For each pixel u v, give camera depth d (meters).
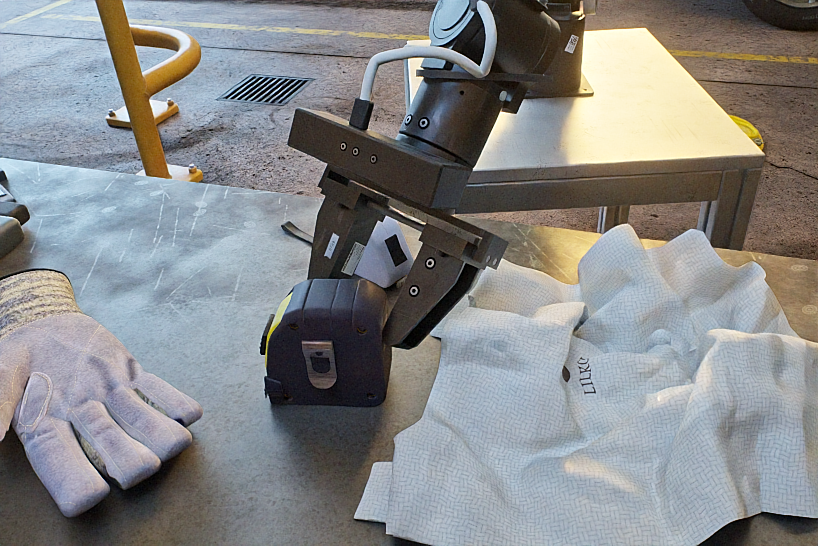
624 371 0.488
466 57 0.461
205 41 4.104
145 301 0.642
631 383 0.488
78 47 4.112
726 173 0.779
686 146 0.790
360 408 0.525
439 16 0.505
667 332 0.516
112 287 0.661
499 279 0.550
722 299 0.550
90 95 3.492
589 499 0.428
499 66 0.499
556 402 0.465
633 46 1.060
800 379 0.467
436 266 0.484
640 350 0.529
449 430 0.468
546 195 0.789
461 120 0.486
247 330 0.603
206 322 0.614
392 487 0.438
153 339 0.598
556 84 0.910
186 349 0.586
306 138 0.478
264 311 0.623
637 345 0.525
